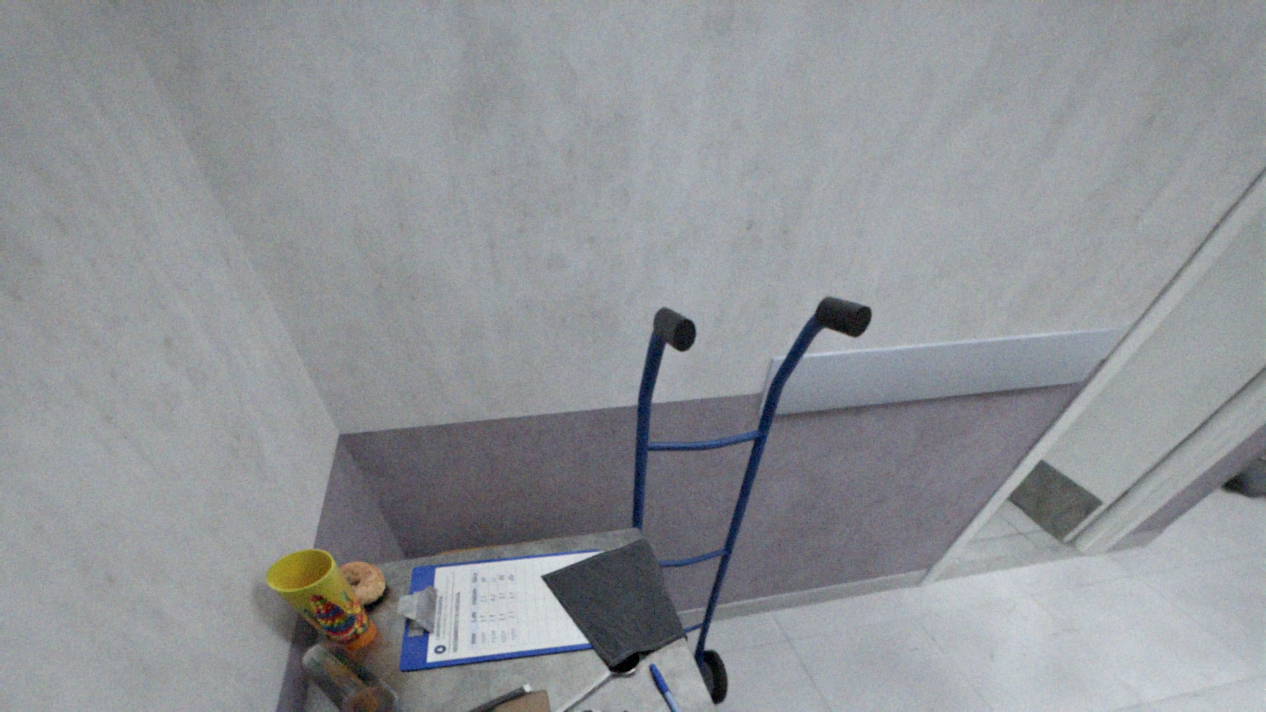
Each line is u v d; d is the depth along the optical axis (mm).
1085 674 1600
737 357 927
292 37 516
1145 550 2002
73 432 343
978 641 1683
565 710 556
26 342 322
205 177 584
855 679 1574
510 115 599
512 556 720
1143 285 1000
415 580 682
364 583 635
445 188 640
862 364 991
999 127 722
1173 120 767
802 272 828
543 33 552
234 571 494
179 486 439
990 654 1647
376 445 908
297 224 636
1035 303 977
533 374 866
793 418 1076
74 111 404
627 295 795
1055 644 1679
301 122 565
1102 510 1878
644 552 727
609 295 789
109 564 351
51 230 359
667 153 661
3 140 335
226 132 559
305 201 620
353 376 802
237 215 616
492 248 704
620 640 615
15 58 357
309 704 557
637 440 749
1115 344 1110
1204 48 701
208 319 538
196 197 563
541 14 541
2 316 309
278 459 633
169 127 537
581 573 692
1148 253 944
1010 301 961
